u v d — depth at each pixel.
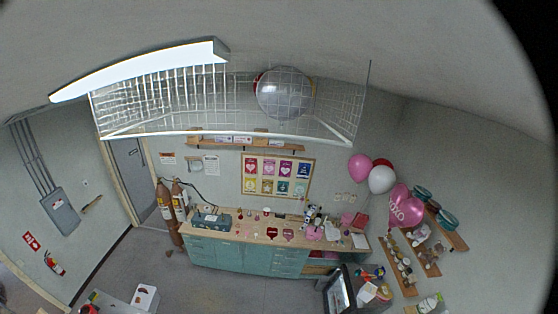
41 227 1.383
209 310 2.090
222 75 1.531
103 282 2.209
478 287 0.467
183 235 2.189
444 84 0.388
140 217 3.377
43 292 1.282
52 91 0.577
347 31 0.307
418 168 1.206
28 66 0.195
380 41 0.300
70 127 1.658
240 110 1.685
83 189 2.074
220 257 2.350
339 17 0.244
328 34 0.361
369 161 1.478
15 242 1.001
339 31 0.321
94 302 1.208
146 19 0.251
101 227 2.494
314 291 2.318
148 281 2.367
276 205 2.425
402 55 0.331
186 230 2.140
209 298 2.239
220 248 2.219
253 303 2.198
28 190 1.185
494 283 0.361
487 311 0.346
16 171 1.000
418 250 1.022
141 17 0.235
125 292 2.148
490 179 0.479
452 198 0.810
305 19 0.292
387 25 0.206
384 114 1.447
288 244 1.981
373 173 1.372
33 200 1.263
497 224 0.418
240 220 2.322
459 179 0.743
